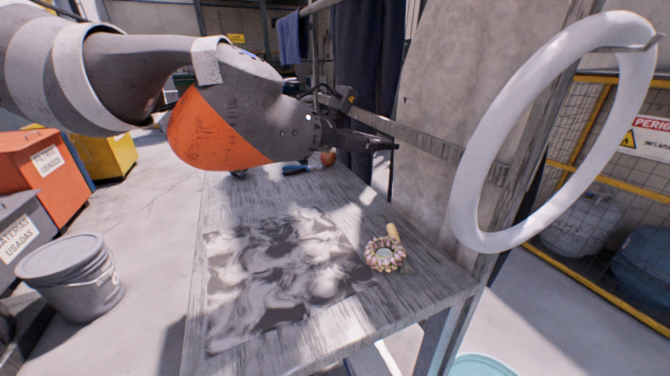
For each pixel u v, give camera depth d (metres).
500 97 0.264
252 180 0.915
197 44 0.278
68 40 0.254
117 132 0.322
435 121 0.636
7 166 1.552
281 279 0.511
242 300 0.468
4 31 0.244
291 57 0.896
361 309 0.451
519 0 0.412
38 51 0.248
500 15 0.439
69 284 1.140
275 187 0.866
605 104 1.574
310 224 0.676
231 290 0.488
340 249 0.588
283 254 0.575
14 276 1.409
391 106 0.865
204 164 0.310
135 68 0.277
